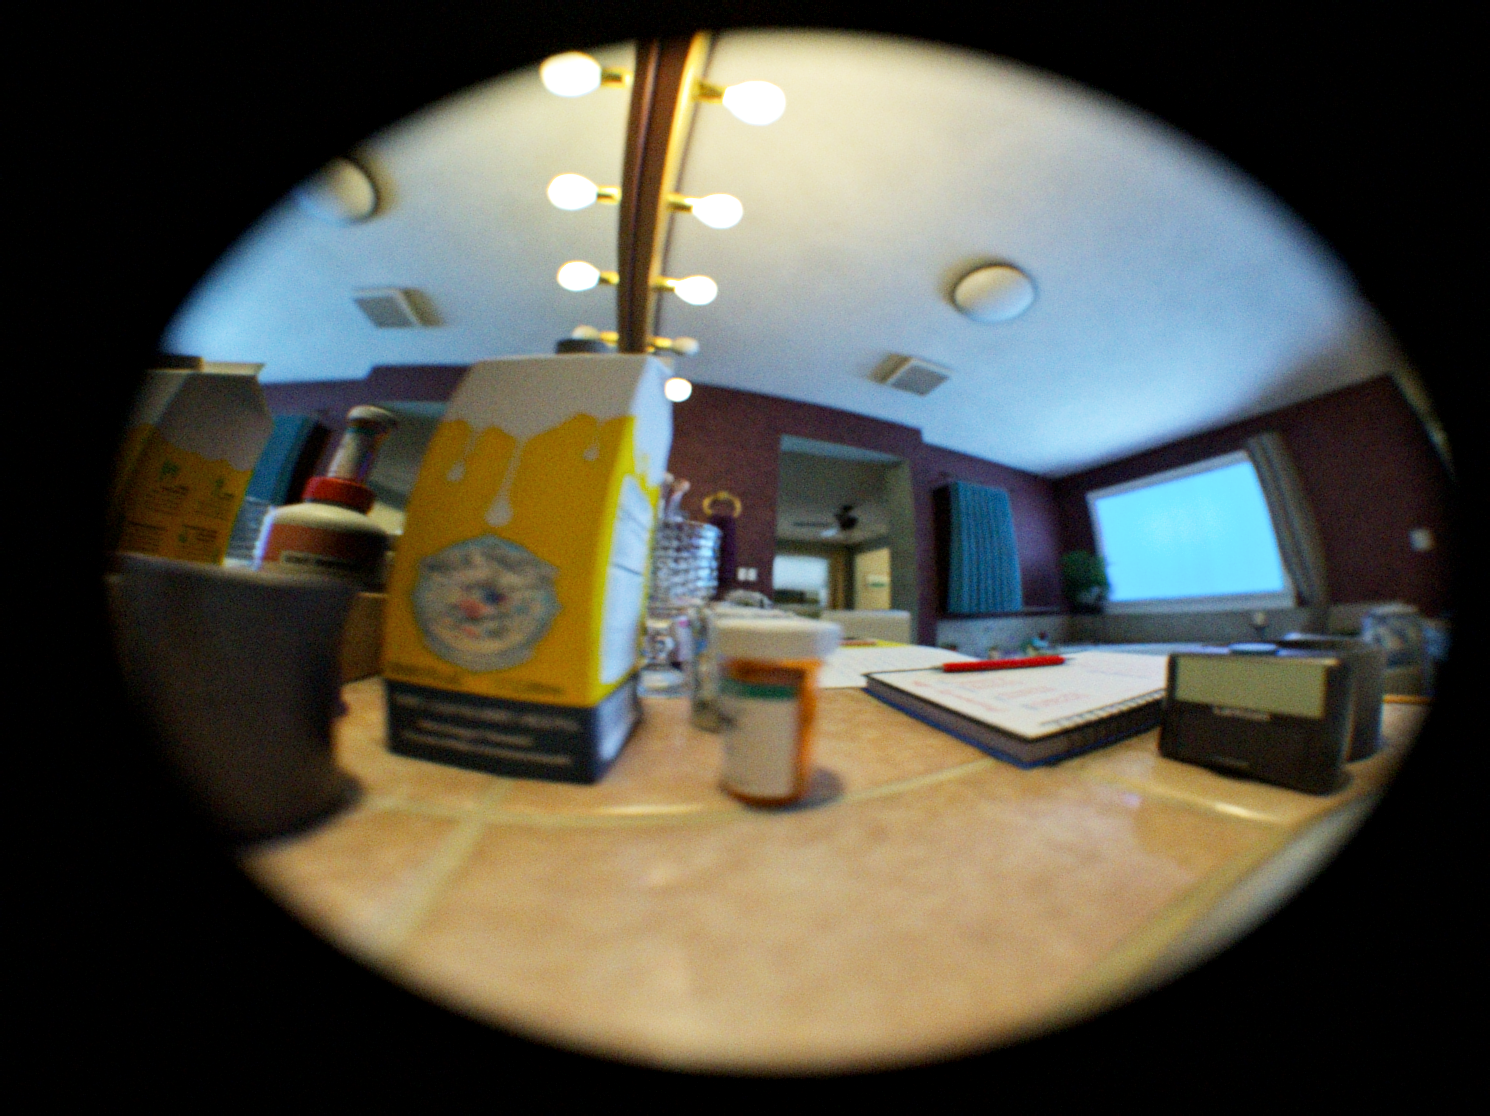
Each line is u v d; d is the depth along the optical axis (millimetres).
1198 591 1806
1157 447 2105
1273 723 60
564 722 104
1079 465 2677
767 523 1854
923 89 299
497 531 114
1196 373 1207
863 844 74
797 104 378
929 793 103
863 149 517
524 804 79
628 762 125
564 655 109
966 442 2513
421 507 109
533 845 60
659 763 127
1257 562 1436
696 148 518
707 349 1587
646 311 794
